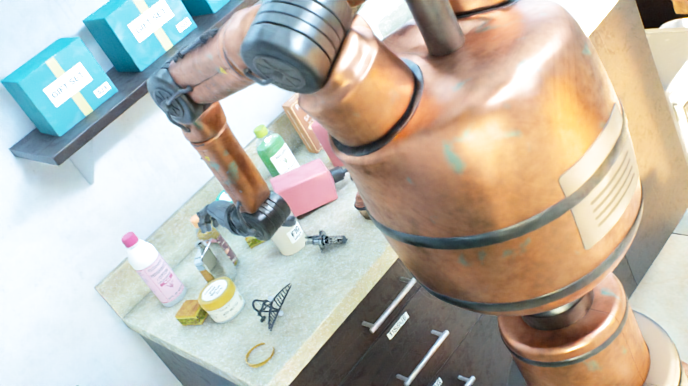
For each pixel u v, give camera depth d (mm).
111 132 1837
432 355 1794
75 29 1761
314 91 1006
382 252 1612
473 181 1025
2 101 1678
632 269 2301
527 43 1027
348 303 1564
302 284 1653
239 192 1388
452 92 1021
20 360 1755
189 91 1194
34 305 1763
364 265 1606
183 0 1816
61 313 1803
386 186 1093
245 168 1373
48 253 1771
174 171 1948
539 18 1064
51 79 1564
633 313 1503
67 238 1795
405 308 1724
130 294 1887
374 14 2306
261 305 1663
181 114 1249
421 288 1750
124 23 1646
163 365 1981
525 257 1082
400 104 1042
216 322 1690
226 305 1655
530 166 1016
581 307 1317
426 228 1105
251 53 976
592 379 1325
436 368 1807
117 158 1852
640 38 2208
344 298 1556
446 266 1142
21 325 1749
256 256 1822
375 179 1093
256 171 1395
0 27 1661
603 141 1066
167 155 1932
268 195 1439
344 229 1741
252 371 1509
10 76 1596
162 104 1243
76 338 1832
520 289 1122
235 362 1554
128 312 1888
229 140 1343
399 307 1712
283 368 1478
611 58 2128
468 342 1869
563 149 1026
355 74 1000
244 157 1371
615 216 1108
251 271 1782
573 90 1029
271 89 2105
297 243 1747
